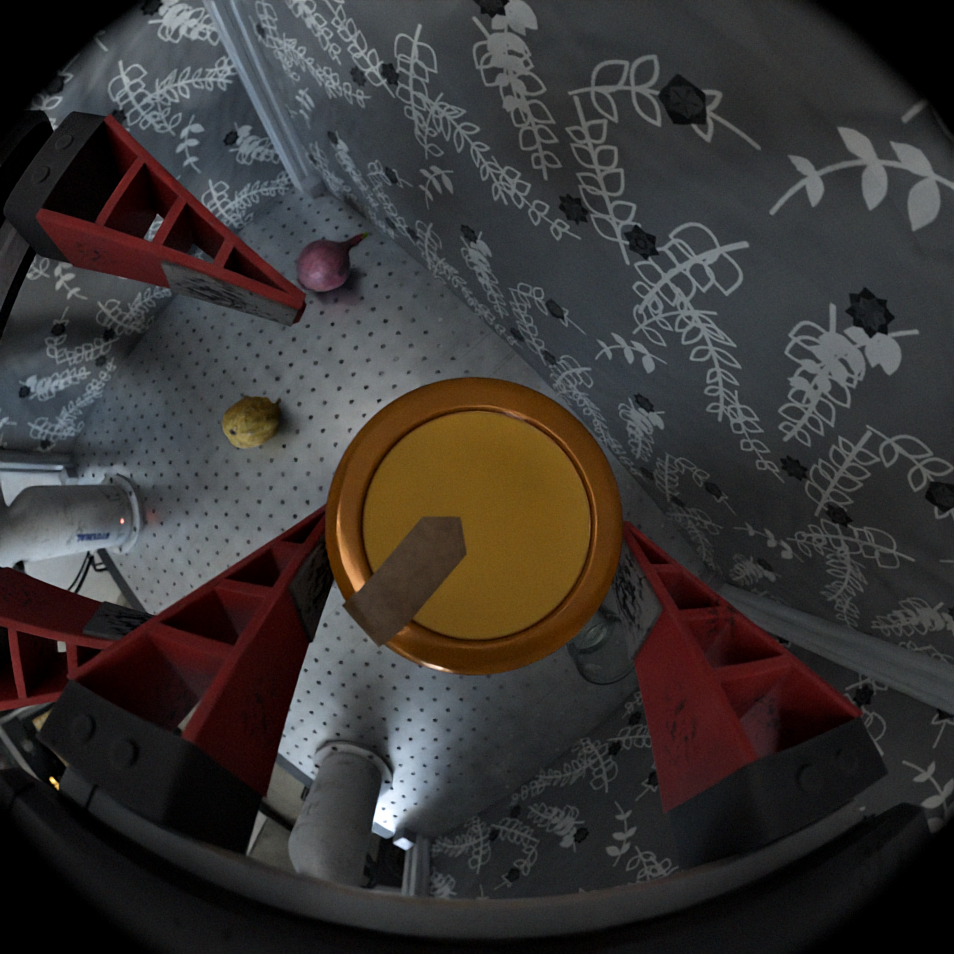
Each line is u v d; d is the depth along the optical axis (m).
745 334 0.170
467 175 0.237
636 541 0.085
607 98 0.112
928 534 0.117
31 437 0.318
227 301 0.068
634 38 0.075
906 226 0.056
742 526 0.322
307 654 0.448
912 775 0.098
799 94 0.053
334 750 0.439
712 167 0.108
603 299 0.252
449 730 0.462
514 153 0.186
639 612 0.072
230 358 0.446
